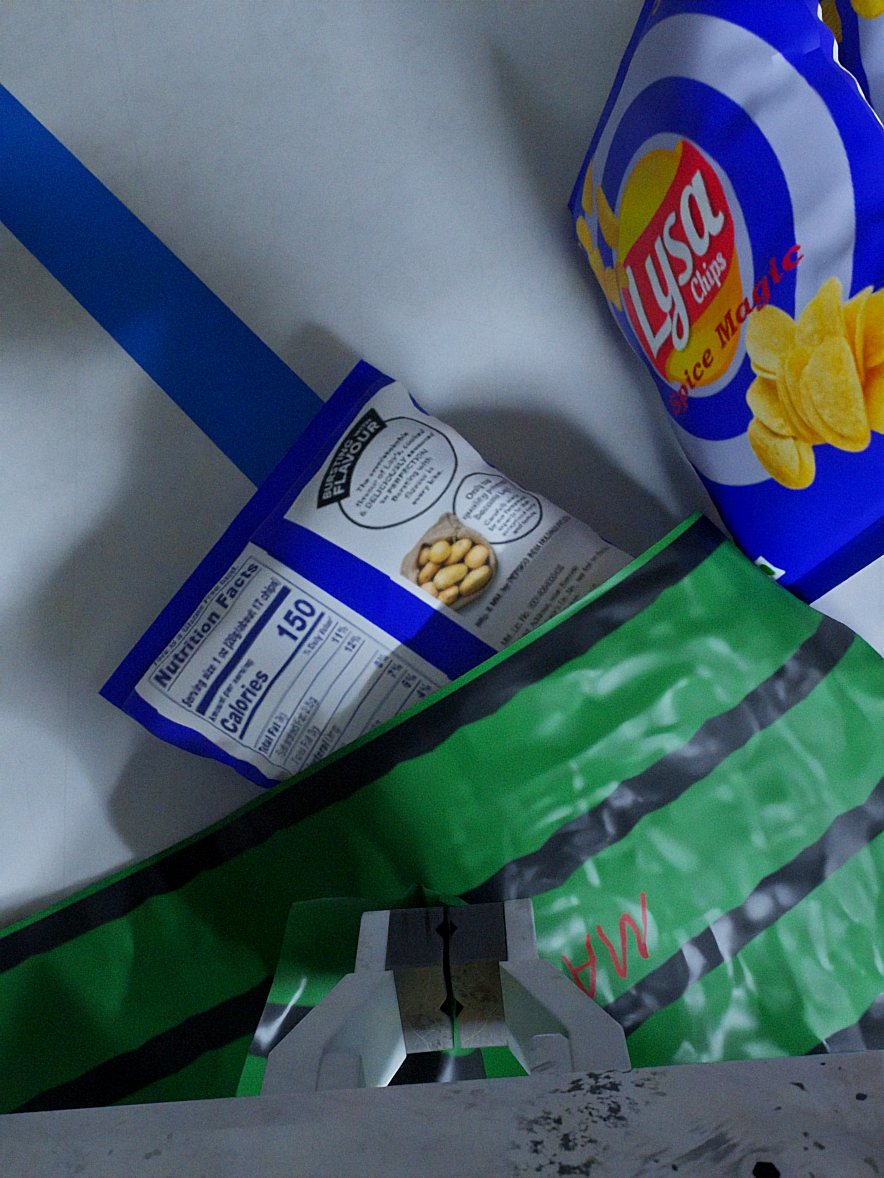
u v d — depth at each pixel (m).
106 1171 0.122
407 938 0.169
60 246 0.355
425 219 0.348
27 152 0.367
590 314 0.334
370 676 0.263
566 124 0.354
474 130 0.356
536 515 0.282
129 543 0.324
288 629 0.272
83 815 0.303
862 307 0.212
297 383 0.335
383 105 0.362
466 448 0.294
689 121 0.239
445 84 0.362
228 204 0.355
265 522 0.292
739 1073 0.126
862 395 0.220
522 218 0.345
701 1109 0.121
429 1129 0.123
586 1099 0.125
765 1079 0.125
